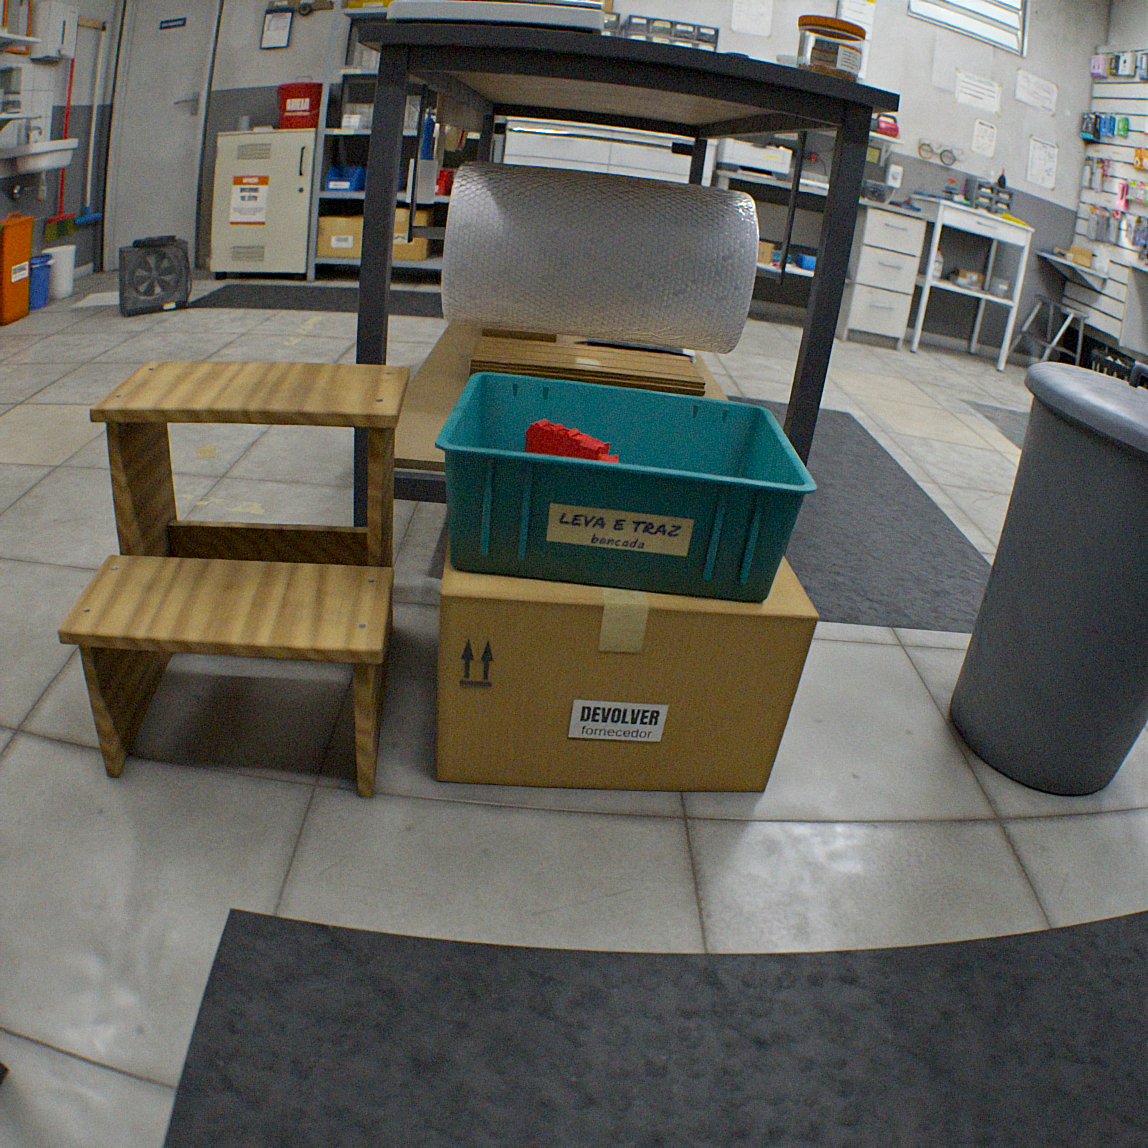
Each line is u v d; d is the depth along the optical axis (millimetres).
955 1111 628
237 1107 569
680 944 828
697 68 998
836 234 1122
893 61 3746
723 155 3736
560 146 3624
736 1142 610
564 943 814
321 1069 630
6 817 798
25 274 3011
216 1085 584
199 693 1084
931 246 3879
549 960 789
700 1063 690
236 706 1074
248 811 910
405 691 1161
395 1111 606
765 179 3655
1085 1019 715
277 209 3716
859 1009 753
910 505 2062
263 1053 630
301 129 3527
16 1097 499
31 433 1857
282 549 1153
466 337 2102
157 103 3756
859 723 1215
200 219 4078
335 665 1191
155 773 932
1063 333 4486
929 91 3821
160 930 730
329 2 3518
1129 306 3314
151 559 959
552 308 1339
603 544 901
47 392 2157
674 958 808
